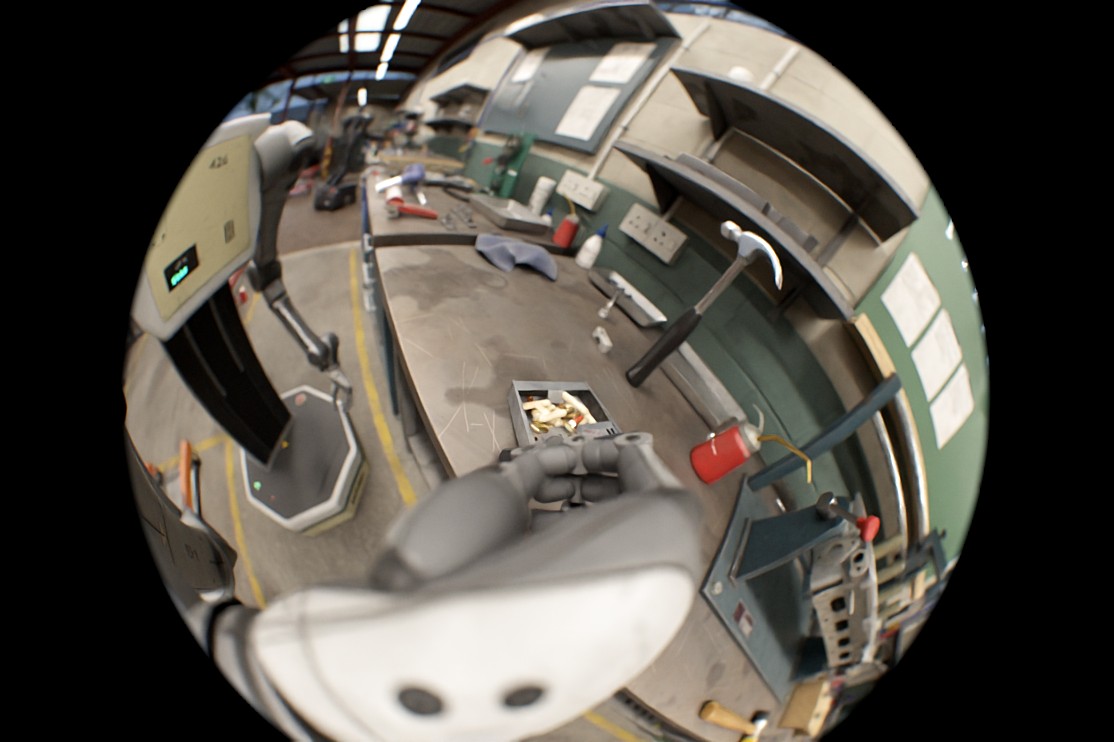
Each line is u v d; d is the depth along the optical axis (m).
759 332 0.506
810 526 0.195
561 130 0.628
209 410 0.174
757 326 0.505
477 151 1.063
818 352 0.389
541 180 0.743
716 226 0.488
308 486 0.511
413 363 0.263
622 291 0.698
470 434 0.248
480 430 0.256
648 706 0.117
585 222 0.781
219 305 0.154
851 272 0.246
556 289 0.535
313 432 0.610
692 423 0.458
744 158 0.323
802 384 0.443
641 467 0.073
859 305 0.247
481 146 1.022
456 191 0.847
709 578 0.241
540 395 0.319
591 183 0.655
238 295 0.717
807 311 0.385
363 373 1.086
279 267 0.321
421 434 0.906
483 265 0.469
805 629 0.211
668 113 0.377
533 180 0.868
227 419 0.244
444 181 0.818
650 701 0.116
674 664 0.155
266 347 0.787
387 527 0.767
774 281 0.429
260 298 0.856
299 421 0.593
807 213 0.278
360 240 1.720
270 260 0.273
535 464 0.105
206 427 0.355
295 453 0.532
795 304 0.405
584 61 0.356
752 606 0.227
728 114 0.229
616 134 0.519
